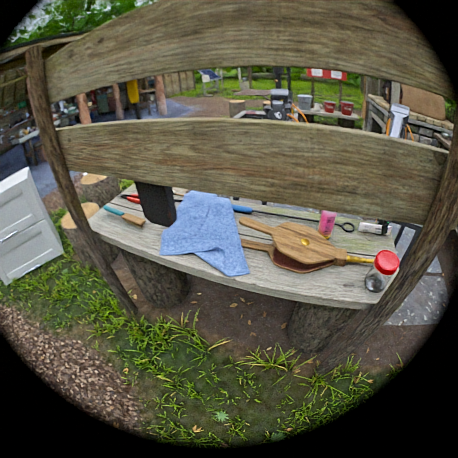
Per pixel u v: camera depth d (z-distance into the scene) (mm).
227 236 846
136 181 649
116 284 1047
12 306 1089
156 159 542
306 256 644
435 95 1470
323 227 749
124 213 964
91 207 1516
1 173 4119
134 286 1397
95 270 1510
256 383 802
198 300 1291
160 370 887
